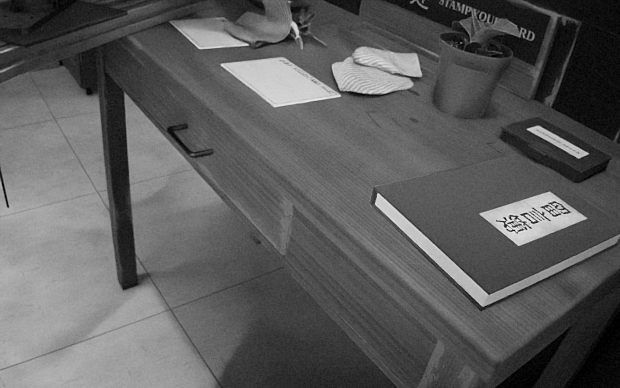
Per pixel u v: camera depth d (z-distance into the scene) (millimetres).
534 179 540
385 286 437
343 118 648
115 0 841
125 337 1249
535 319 392
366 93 708
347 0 1104
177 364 1206
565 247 443
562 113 775
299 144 578
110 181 1188
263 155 551
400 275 420
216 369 1210
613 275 462
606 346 797
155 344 1245
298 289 1470
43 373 1125
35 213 1591
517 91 805
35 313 1265
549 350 895
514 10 770
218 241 1599
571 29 727
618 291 702
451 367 415
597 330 743
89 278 1396
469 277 401
